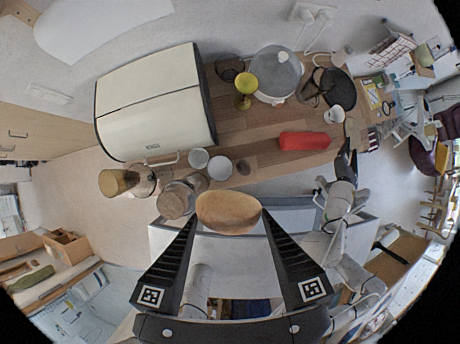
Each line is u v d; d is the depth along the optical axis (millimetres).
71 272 867
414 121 1047
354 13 241
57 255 957
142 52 385
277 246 118
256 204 179
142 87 382
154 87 378
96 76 411
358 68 620
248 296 468
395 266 404
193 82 367
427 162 644
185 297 312
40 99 355
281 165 471
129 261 1362
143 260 1345
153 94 376
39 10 91
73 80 371
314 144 414
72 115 608
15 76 175
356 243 429
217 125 503
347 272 325
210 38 395
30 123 462
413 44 175
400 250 509
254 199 181
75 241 1226
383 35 284
